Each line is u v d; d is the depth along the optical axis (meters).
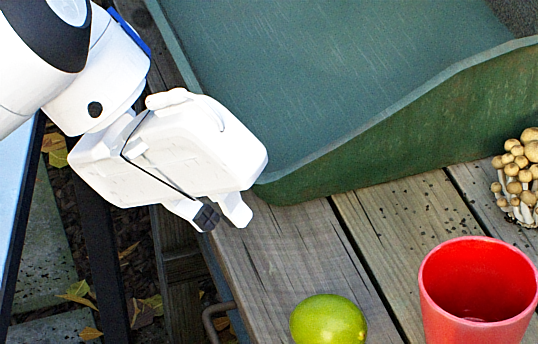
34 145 1.279
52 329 2.247
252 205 1.244
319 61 1.414
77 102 0.898
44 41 0.782
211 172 0.919
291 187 1.204
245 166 0.905
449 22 1.473
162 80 1.393
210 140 0.890
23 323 2.258
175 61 1.309
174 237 2.032
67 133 0.930
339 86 1.380
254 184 1.168
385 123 1.185
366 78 1.392
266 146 1.304
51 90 0.813
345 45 1.437
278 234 1.214
